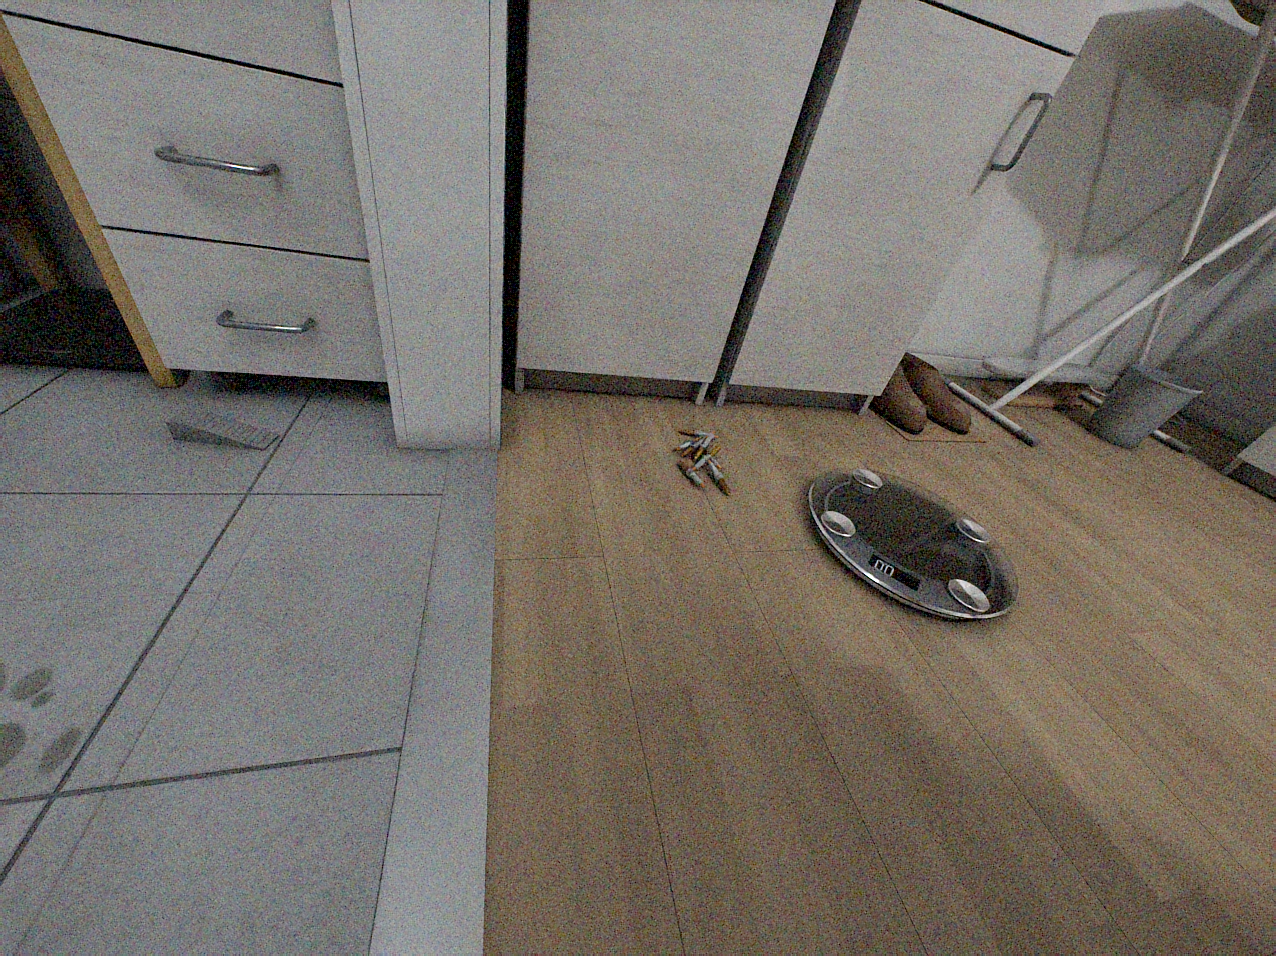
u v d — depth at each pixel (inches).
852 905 14.72
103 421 25.14
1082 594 29.25
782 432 38.69
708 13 23.53
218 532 21.06
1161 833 18.35
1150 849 17.79
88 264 34.90
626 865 14.44
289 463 25.28
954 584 26.11
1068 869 16.70
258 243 22.82
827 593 25.18
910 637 23.84
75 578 18.22
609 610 21.70
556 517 25.86
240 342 25.45
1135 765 20.49
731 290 33.07
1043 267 52.35
